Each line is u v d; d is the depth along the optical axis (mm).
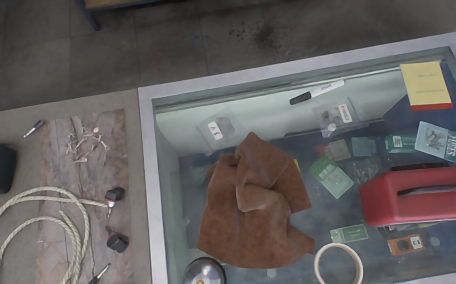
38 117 740
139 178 680
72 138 717
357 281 581
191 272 571
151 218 650
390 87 925
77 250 620
